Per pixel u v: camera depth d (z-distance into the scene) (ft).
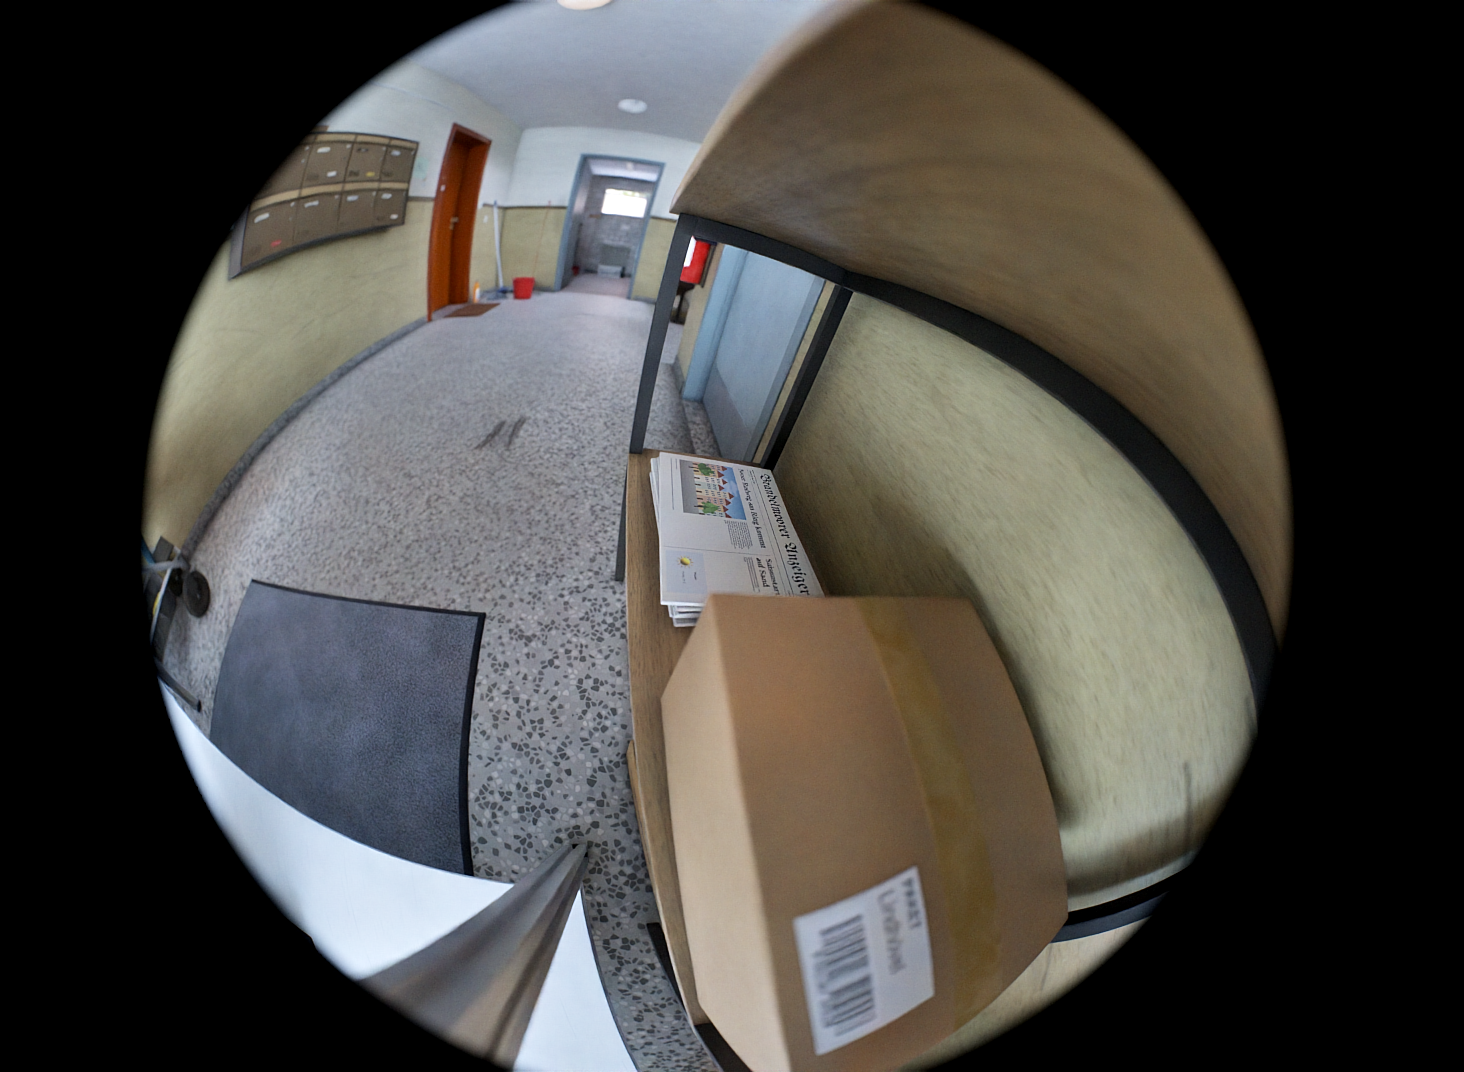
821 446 1.878
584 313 9.407
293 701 1.008
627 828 1.598
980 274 0.406
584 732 1.970
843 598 0.712
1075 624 0.586
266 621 1.159
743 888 0.316
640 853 1.497
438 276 6.959
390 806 1.041
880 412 1.419
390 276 4.163
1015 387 0.775
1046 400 0.674
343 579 1.889
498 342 6.198
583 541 3.104
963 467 1.009
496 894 0.681
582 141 6.690
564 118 5.047
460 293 8.303
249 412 1.503
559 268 10.948
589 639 2.464
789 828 0.364
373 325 4.369
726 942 0.312
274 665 1.031
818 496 1.893
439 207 4.924
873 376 1.451
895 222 0.394
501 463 3.507
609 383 5.690
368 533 2.285
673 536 1.400
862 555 1.520
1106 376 0.342
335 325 3.082
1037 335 0.502
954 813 0.397
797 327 2.102
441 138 2.373
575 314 9.118
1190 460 0.191
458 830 1.177
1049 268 0.203
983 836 0.358
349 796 0.895
